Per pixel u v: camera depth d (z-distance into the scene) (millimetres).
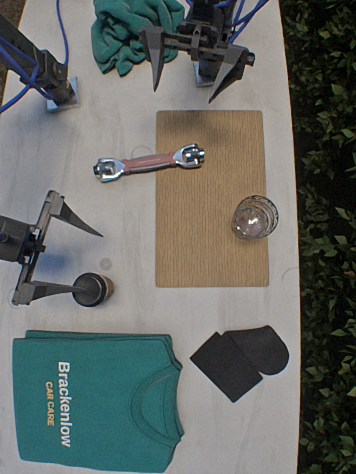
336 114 844
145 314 616
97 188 642
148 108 660
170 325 613
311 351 1082
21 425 531
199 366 602
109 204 639
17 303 371
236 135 651
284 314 615
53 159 649
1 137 656
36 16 691
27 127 658
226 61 362
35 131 656
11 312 616
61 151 651
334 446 754
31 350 547
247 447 587
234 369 598
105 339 571
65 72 575
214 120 654
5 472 579
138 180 644
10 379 602
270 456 585
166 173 643
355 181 859
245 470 582
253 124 653
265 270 621
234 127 653
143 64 672
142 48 644
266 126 655
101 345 548
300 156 1315
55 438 535
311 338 975
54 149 652
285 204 638
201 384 601
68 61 674
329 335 1026
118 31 595
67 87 617
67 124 658
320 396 887
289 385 600
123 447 535
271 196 640
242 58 367
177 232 630
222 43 524
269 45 677
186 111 657
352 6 770
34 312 616
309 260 974
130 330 612
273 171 645
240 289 620
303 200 1290
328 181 1043
